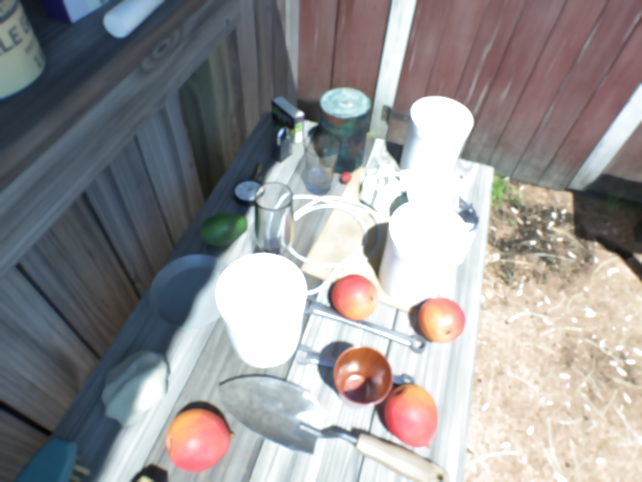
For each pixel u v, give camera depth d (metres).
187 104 1.020
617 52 1.633
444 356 0.694
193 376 0.650
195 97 0.996
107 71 0.387
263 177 0.913
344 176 0.893
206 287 0.739
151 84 0.680
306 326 0.712
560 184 2.138
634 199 2.098
